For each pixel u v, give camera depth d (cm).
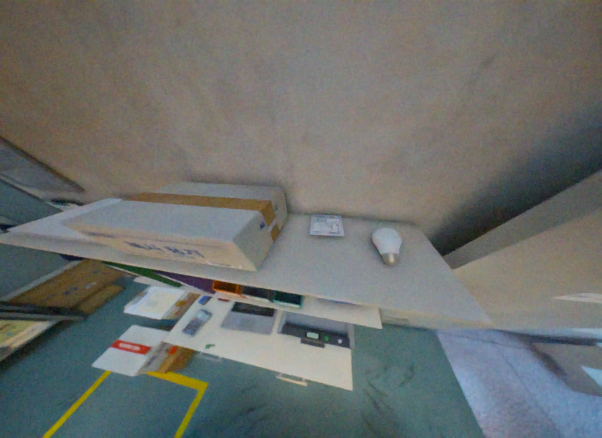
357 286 23.6
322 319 75.5
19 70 25.6
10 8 19.7
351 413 93.7
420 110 21.0
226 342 79.5
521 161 24.0
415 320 95.3
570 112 18.8
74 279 151.3
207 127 28.1
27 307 131.2
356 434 87.3
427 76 18.4
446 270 26.2
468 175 27.2
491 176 26.6
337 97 21.4
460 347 121.6
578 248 20.3
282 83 21.2
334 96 21.4
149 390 102.3
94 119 30.8
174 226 20.4
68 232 33.2
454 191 30.2
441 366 112.0
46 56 23.3
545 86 17.4
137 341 97.6
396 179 30.2
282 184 36.4
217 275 25.5
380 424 90.2
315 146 27.6
